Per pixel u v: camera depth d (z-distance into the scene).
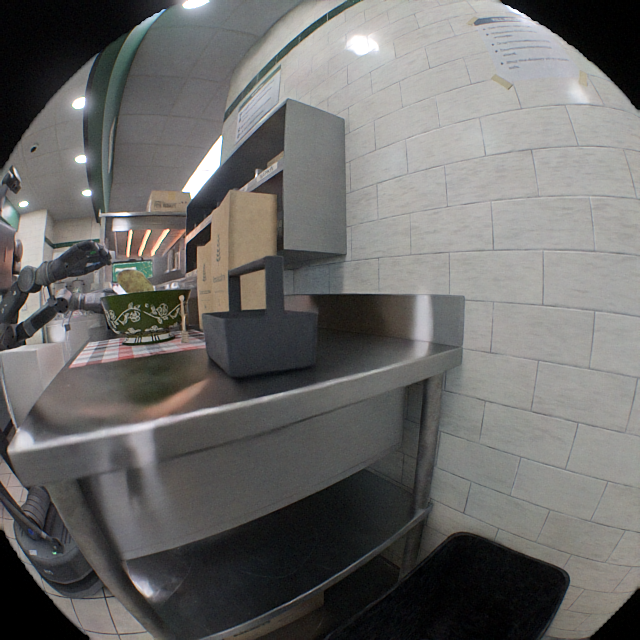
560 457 0.438
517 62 0.322
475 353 0.567
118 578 0.202
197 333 0.806
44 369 1.557
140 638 0.447
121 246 1.790
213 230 0.699
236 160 0.945
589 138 0.293
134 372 0.380
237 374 0.352
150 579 0.358
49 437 0.162
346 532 0.553
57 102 0.697
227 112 1.434
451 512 0.643
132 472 0.263
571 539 0.400
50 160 1.537
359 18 0.569
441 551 0.509
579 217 0.362
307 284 0.973
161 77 1.221
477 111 0.446
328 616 0.581
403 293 0.687
